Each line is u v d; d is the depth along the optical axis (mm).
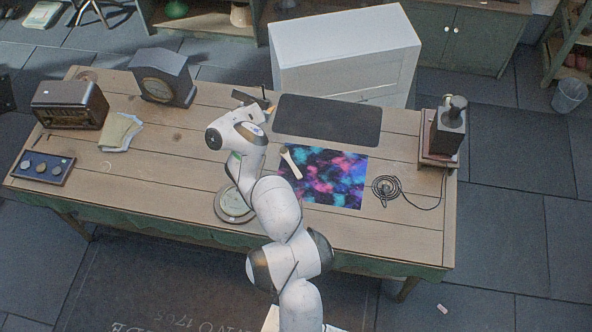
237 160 1348
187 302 2464
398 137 2081
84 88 2048
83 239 2678
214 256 2602
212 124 1321
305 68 2358
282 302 1086
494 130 3009
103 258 2611
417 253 1785
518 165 2859
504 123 3038
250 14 3408
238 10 3365
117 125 2134
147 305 2460
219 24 3489
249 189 1223
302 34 2453
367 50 2375
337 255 1844
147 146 2097
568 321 2331
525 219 2659
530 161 2872
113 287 2517
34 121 3172
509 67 3308
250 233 1861
